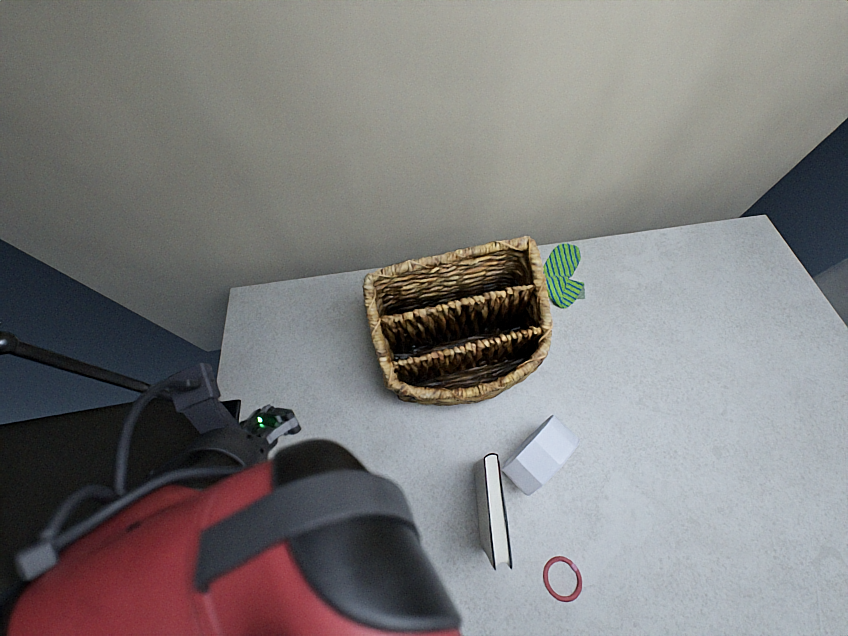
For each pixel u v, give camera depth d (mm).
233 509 145
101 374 514
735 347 807
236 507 146
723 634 595
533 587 640
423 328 738
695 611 610
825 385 758
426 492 720
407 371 742
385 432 778
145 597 130
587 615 618
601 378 797
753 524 659
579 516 683
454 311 715
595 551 657
